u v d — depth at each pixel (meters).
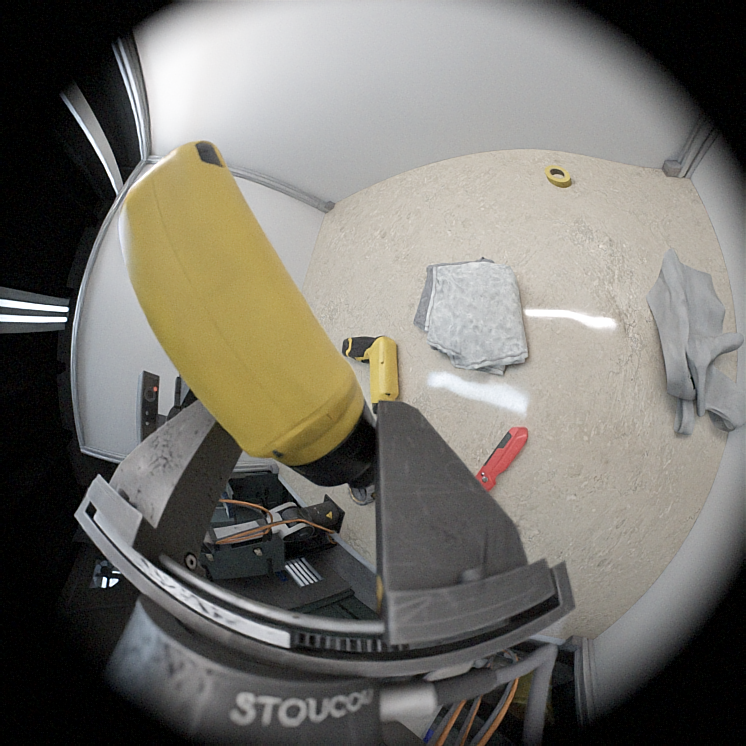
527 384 0.328
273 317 0.057
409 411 0.090
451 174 0.451
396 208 0.570
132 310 0.431
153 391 0.202
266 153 0.478
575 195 0.242
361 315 0.609
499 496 0.328
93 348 0.308
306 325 0.065
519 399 0.334
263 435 0.063
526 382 0.330
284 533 0.451
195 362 0.051
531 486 0.294
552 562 0.216
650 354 0.166
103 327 0.339
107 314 0.345
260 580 1.330
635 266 0.173
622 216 0.164
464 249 0.425
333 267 0.734
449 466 0.066
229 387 0.056
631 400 0.193
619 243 0.192
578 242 0.261
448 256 0.450
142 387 0.186
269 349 0.058
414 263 0.509
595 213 0.218
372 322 0.579
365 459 0.093
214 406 0.058
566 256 0.282
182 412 0.074
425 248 0.492
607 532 0.156
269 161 0.526
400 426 0.082
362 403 0.093
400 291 0.529
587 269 0.256
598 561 0.136
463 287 0.349
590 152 0.145
